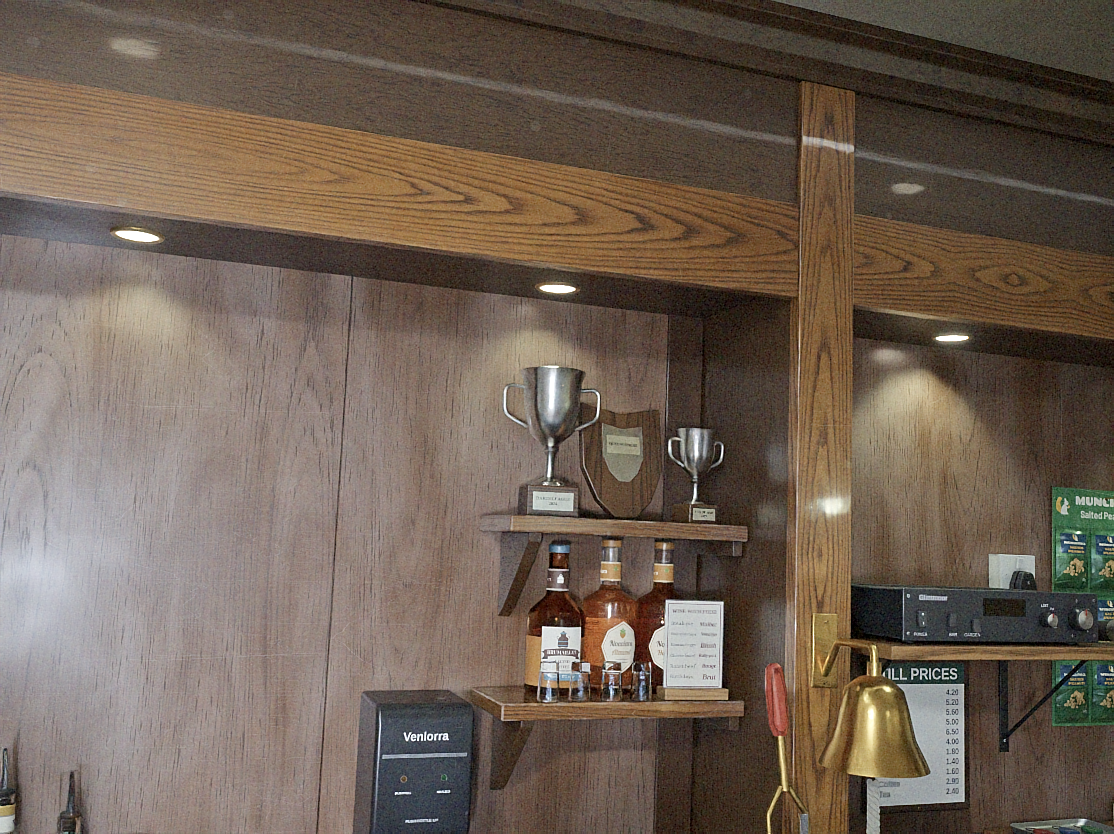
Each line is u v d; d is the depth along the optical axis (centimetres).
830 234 168.2
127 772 155.9
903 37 170.6
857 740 143.4
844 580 163.0
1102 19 164.4
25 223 151.0
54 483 156.3
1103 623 189.3
